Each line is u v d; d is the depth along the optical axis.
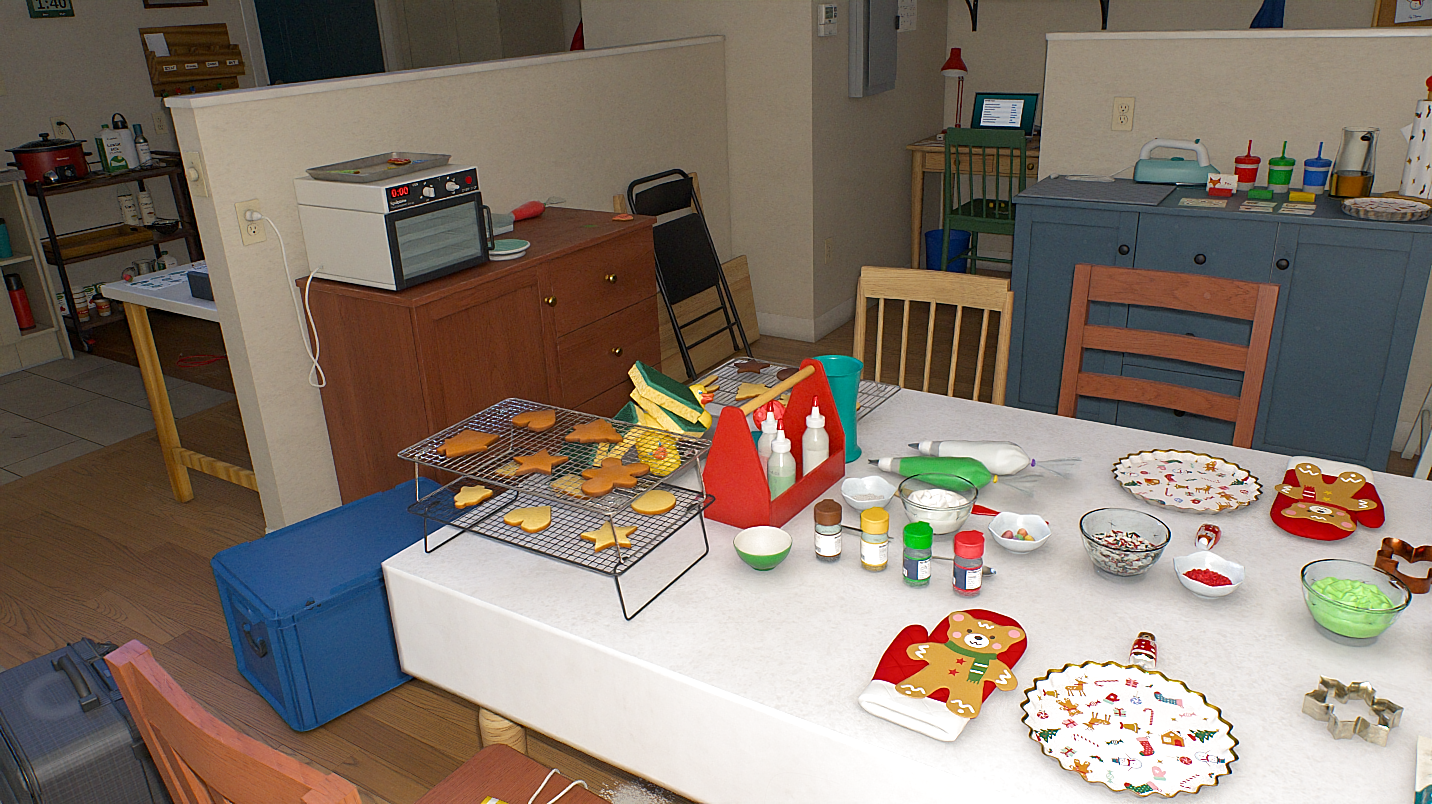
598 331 3.345
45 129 5.170
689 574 1.514
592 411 3.390
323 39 6.403
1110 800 1.070
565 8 6.806
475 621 1.499
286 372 2.942
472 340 2.887
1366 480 1.656
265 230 2.811
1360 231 2.954
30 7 4.998
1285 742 1.138
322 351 2.961
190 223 5.425
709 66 4.457
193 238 5.827
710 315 4.518
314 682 2.363
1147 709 1.197
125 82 5.454
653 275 3.550
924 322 4.989
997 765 1.124
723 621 1.399
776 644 1.345
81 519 3.425
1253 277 3.145
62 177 4.953
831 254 4.782
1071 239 3.410
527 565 1.557
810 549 1.566
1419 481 1.686
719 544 1.591
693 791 1.360
